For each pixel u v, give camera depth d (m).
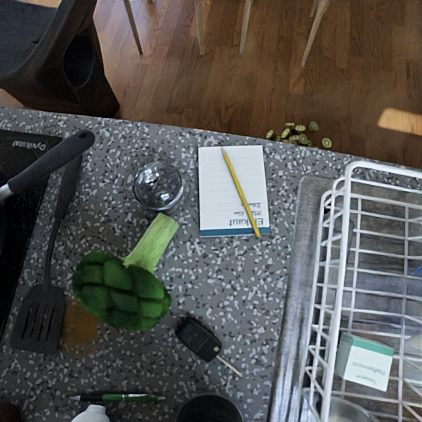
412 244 0.412
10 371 0.366
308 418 0.290
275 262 0.405
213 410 0.314
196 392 0.362
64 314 0.385
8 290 0.387
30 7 1.126
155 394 0.356
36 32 1.051
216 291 0.396
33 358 0.370
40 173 0.363
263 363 0.371
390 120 1.485
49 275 0.388
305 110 1.492
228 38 1.613
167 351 0.375
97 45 1.090
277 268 0.403
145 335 0.380
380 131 1.467
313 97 1.513
